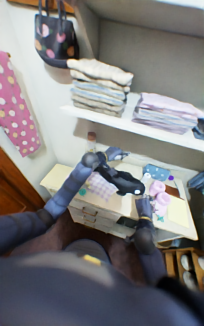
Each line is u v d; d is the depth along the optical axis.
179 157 0.753
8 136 0.581
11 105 0.520
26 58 0.578
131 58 0.470
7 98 0.494
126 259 1.121
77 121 0.770
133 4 0.253
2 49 0.488
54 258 0.148
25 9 0.452
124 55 0.469
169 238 0.757
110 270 0.192
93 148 0.790
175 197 0.735
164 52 0.433
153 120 0.411
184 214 0.657
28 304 0.062
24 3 0.430
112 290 0.113
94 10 0.342
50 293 0.071
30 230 0.296
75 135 0.868
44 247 1.089
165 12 0.257
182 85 0.487
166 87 0.507
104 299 0.088
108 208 0.618
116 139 0.789
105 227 0.968
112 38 0.444
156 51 0.436
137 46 0.441
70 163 1.169
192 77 0.461
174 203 0.701
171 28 0.352
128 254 1.152
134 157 0.864
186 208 0.695
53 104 0.727
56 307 0.063
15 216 0.277
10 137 0.568
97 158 0.402
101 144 0.861
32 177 0.907
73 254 0.198
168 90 0.513
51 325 0.057
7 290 0.068
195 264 0.804
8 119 0.532
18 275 0.090
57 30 0.418
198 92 0.489
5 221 0.246
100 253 0.924
